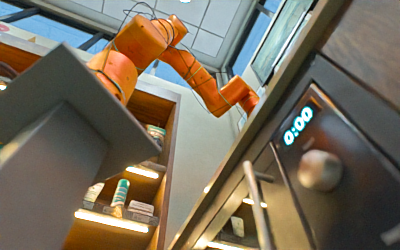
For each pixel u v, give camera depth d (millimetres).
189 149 1747
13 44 1338
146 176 1060
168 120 1671
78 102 361
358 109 254
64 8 2998
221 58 3372
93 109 368
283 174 340
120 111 371
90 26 2985
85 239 878
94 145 370
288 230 294
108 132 393
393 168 201
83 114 373
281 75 400
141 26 616
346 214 227
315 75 343
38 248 236
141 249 917
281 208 320
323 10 344
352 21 304
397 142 205
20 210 237
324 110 300
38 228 244
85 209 774
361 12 294
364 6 292
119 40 637
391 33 244
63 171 300
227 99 1099
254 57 2197
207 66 3372
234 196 463
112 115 375
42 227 248
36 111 370
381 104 230
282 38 1795
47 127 308
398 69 224
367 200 212
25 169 259
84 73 335
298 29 1591
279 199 330
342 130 263
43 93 353
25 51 1340
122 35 633
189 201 1372
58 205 274
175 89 2423
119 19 3071
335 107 286
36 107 366
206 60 3389
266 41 2079
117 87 480
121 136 398
